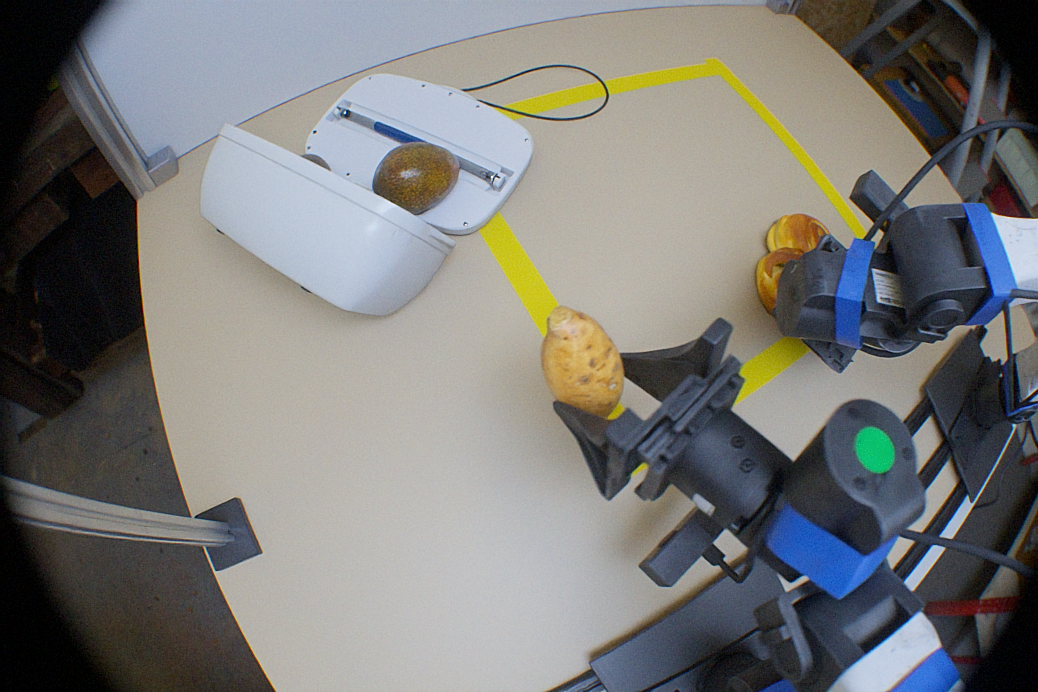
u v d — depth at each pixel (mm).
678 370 321
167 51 401
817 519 198
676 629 392
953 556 1197
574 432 359
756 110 680
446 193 493
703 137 639
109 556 969
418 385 480
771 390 512
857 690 153
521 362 498
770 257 530
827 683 175
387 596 406
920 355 554
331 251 368
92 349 906
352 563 413
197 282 495
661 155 615
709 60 717
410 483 446
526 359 500
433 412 472
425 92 557
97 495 1030
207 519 396
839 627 188
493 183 528
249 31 461
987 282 211
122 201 843
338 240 365
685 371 315
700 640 388
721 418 274
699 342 286
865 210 365
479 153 537
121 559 977
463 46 668
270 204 366
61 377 1011
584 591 424
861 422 196
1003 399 433
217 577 386
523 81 645
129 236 877
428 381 483
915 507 167
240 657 949
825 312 311
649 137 625
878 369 537
